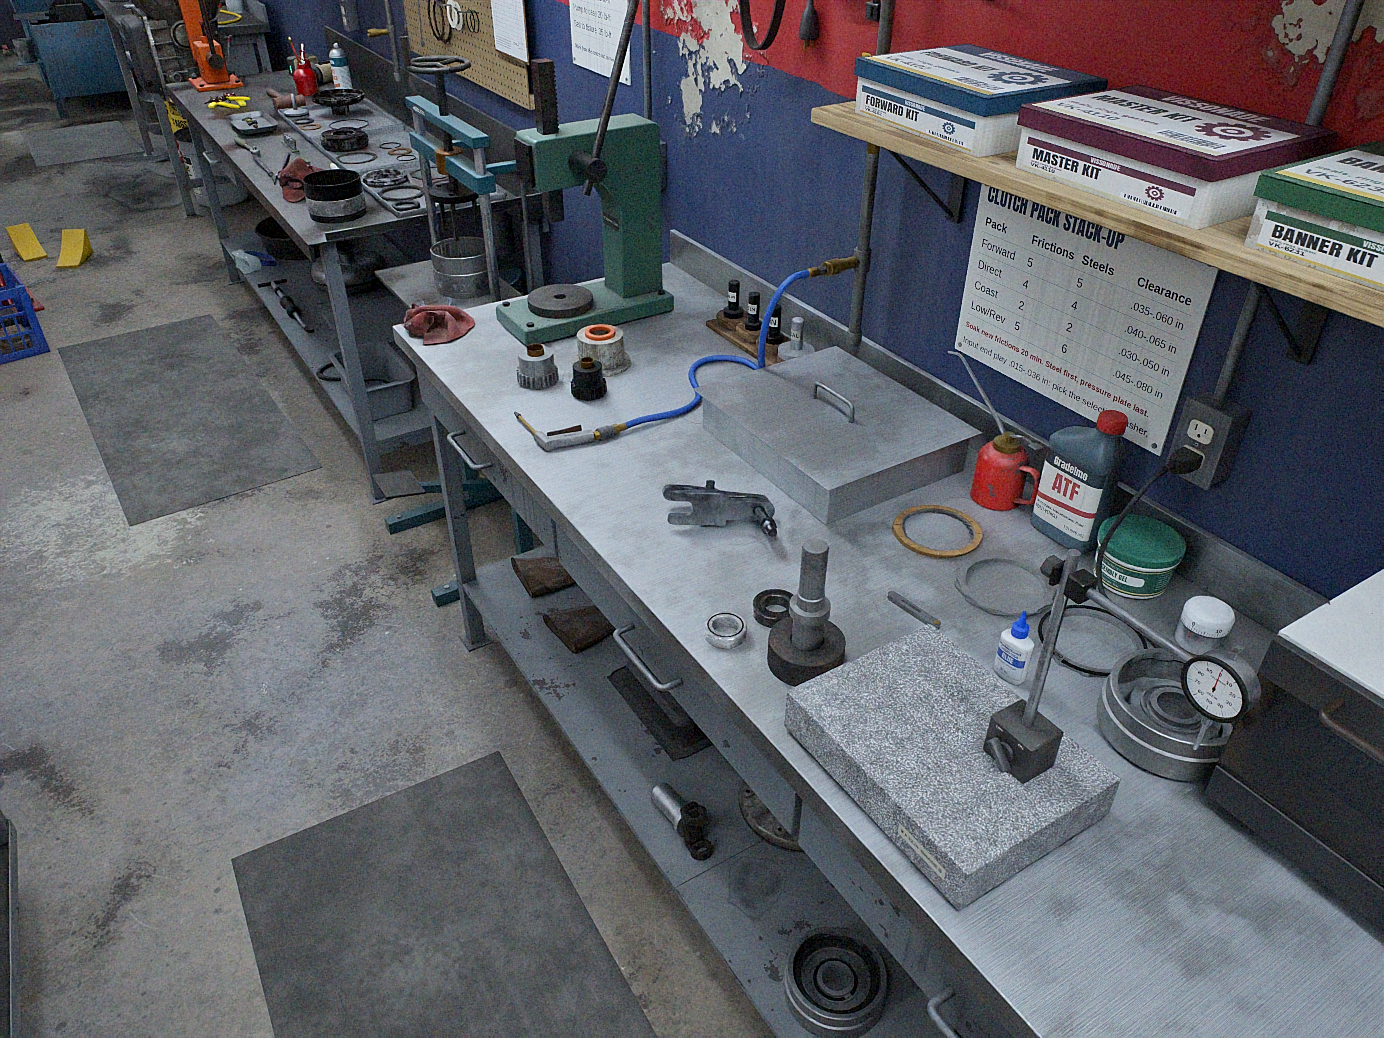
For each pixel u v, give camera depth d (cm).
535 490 170.5
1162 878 107.5
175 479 333.4
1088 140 114.9
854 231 191.0
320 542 306.5
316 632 273.5
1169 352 141.5
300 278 419.9
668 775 206.5
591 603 250.6
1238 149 105.4
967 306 171.5
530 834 219.3
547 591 252.2
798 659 129.1
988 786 109.2
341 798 228.1
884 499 164.6
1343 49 109.0
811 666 128.1
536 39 279.3
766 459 168.8
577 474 171.7
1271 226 100.6
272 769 234.9
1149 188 110.6
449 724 246.3
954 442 165.4
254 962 196.0
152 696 254.0
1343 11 107.7
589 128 200.7
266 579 292.0
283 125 369.7
